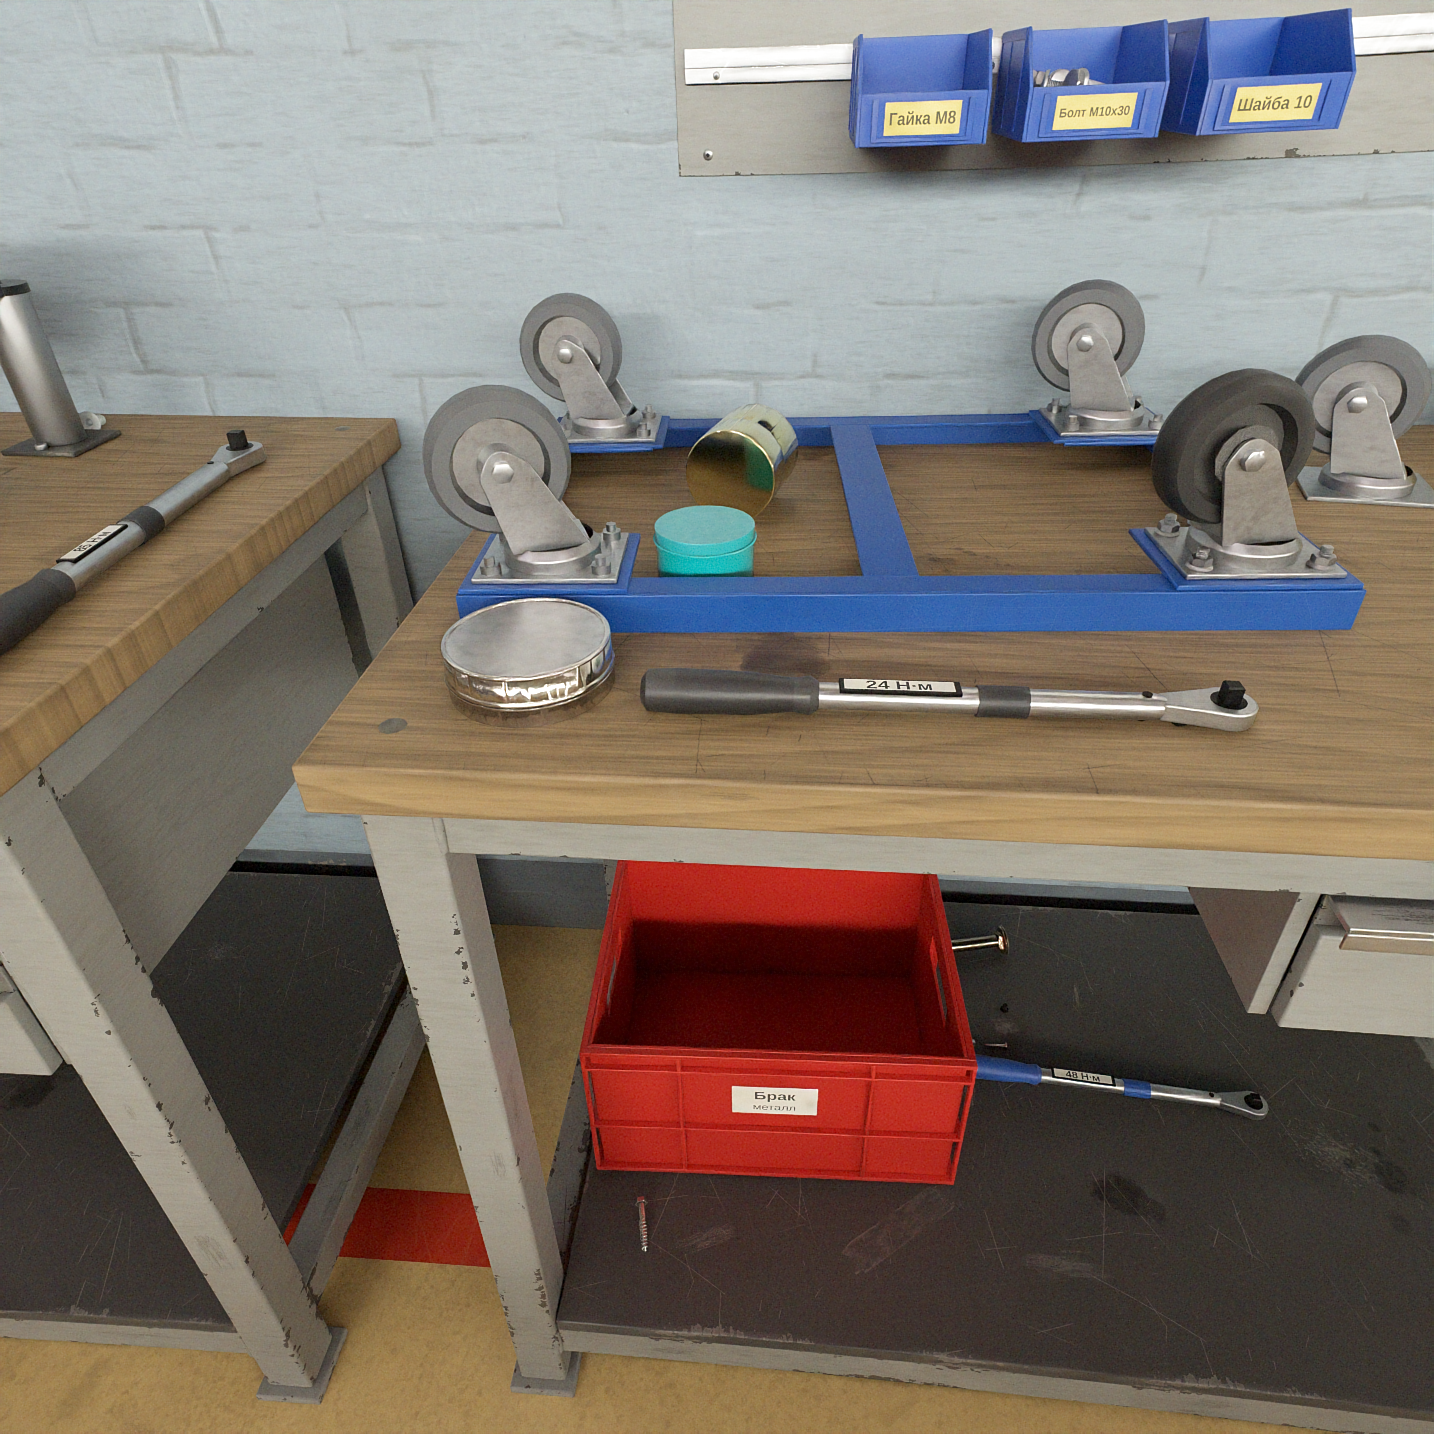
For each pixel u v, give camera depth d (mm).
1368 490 836
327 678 1111
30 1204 1077
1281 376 602
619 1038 1152
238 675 935
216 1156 835
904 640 657
